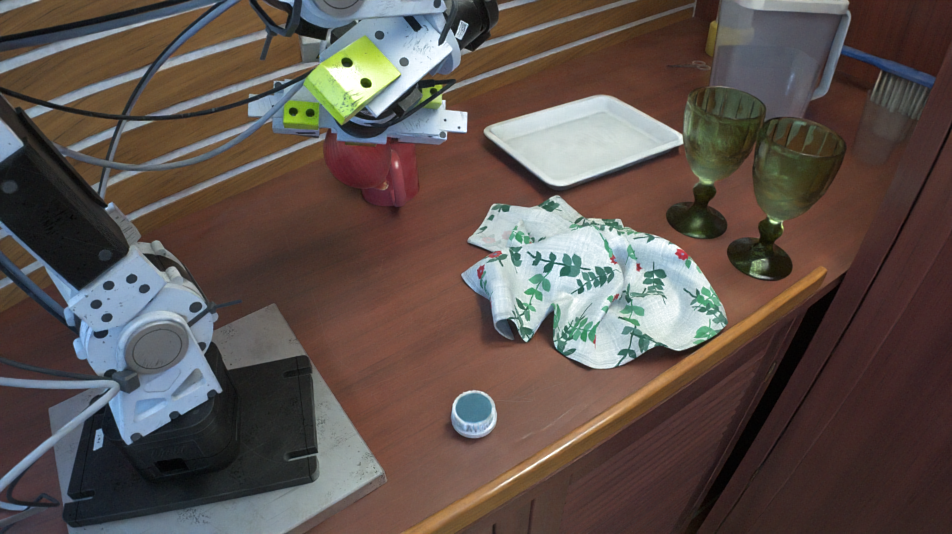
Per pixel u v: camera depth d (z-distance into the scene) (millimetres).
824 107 963
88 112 348
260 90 731
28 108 544
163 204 718
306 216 733
